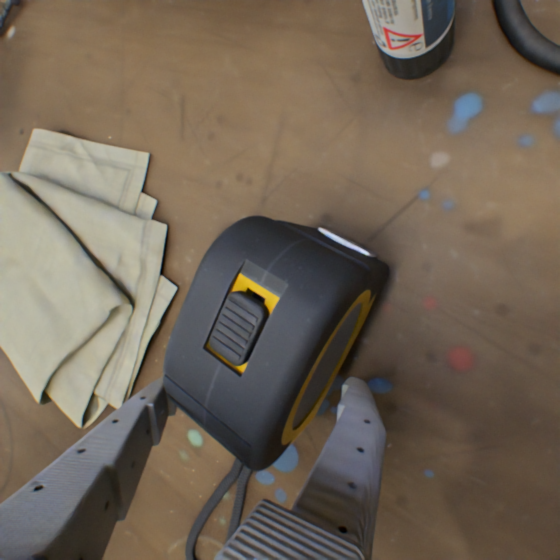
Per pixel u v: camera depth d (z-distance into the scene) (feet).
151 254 0.567
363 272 0.298
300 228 0.372
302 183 0.482
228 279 0.276
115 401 0.595
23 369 0.627
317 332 0.252
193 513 0.555
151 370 0.591
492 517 0.391
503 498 0.386
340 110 0.460
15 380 0.743
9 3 0.721
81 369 0.596
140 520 0.600
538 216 0.373
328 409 0.467
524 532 0.379
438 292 0.413
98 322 0.562
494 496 0.390
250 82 0.515
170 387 0.315
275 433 0.283
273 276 0.268
